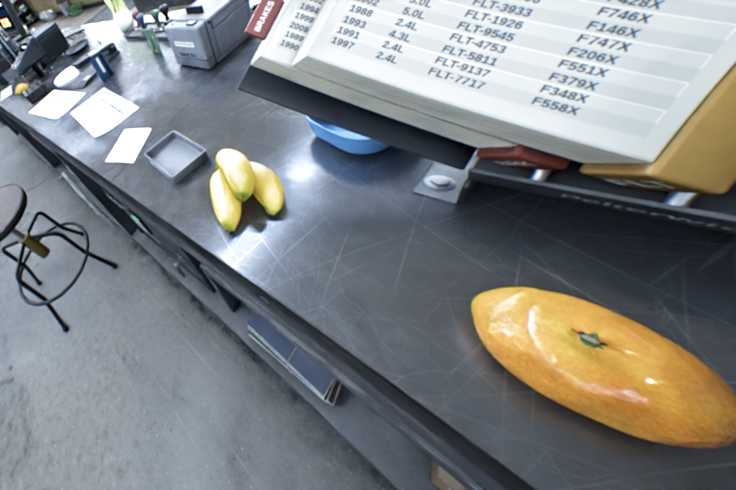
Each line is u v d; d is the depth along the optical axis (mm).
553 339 200
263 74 315
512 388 224
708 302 225
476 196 299
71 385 1288
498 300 221
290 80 287
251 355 1072
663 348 190
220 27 645
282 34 268
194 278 1249
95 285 1565
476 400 225
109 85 905
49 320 1555
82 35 1545
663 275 237
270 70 285
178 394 1094
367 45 234
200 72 697
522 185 254
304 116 456
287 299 302
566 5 224
